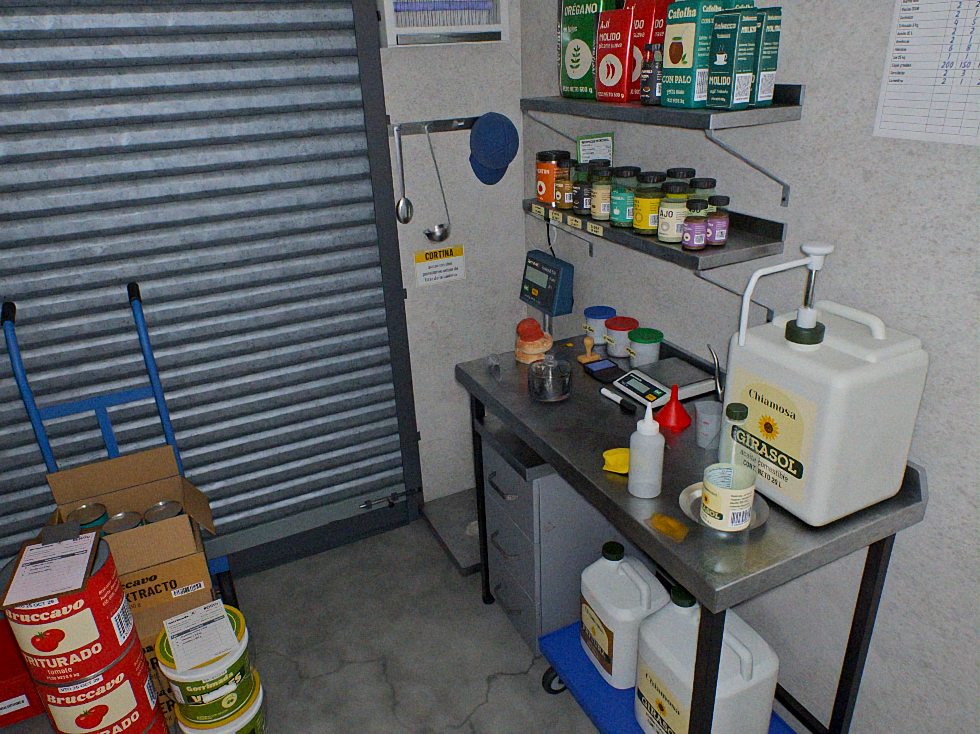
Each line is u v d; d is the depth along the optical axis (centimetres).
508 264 276.4
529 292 257.6
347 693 215.4
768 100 148.6
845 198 146.0
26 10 182.4
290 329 242.9
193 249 221.1
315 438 262.5
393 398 270.7
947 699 150.2
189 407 237.6
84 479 202.3
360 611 246.8
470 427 296.3
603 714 186.0
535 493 192.9
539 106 197.5
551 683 208.2
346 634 237.3
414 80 235.5
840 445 126.6
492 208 264.8
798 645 187.5
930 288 133.9
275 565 269.4
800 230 157.8
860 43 135.8
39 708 212.0
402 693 214.5
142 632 193.9
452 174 253.1
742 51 140.3
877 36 132.5
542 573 205.0
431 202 253.4
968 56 119.1
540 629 213.6
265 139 218.8
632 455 155.5
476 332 281.0
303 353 247.8
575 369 206.1
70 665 159.3
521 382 199.7
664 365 195.3
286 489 263.8
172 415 235.9
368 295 250.8
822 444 127.3
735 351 141.7
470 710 208.0
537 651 216.6
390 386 268.0
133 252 213.0
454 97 243.5
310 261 237.5
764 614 197.1
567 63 194.9
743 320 123.9
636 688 180.1
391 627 239.3
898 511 139.2
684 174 169.3
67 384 217.9
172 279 220.9
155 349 226.9
